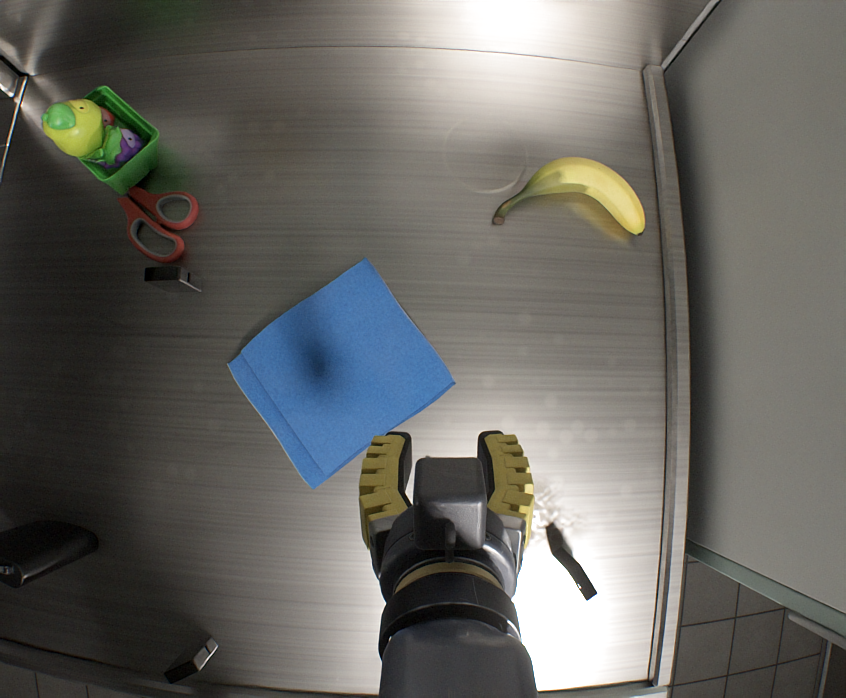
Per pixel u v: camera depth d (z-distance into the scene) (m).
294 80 0.502
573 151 0.507
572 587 0.464
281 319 0.462
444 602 0.139
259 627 0.446
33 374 0.459
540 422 0.478
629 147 0.511
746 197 0.409
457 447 0.473
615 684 0.455
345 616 0.452
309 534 0.458
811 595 0.301
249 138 0.493
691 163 0.504
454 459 0.172
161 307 0.472
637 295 0.495
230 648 0.442
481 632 0.133
